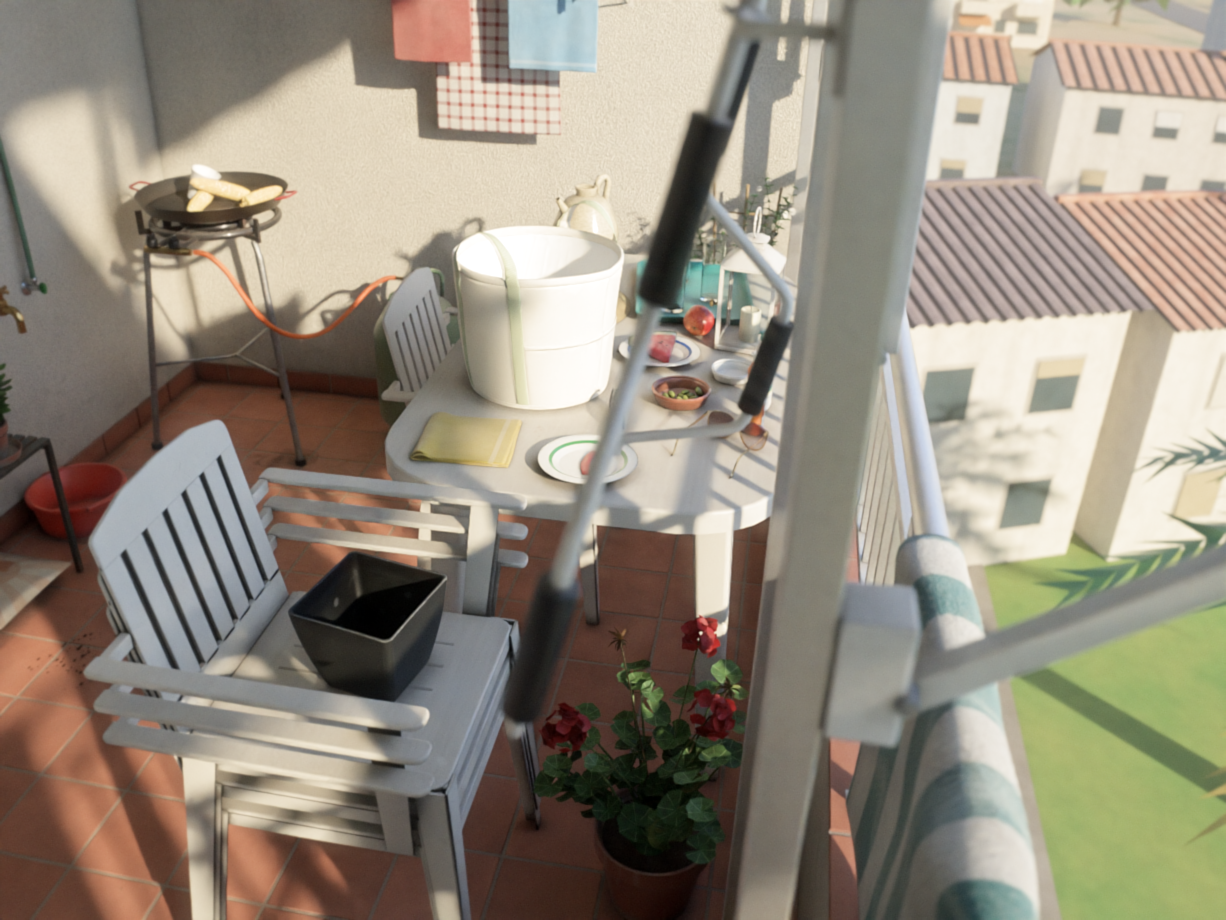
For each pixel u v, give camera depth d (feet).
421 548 6.412
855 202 1.807
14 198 9.565
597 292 7.033
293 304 12.529
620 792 6.712
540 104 10.625
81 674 8.429
